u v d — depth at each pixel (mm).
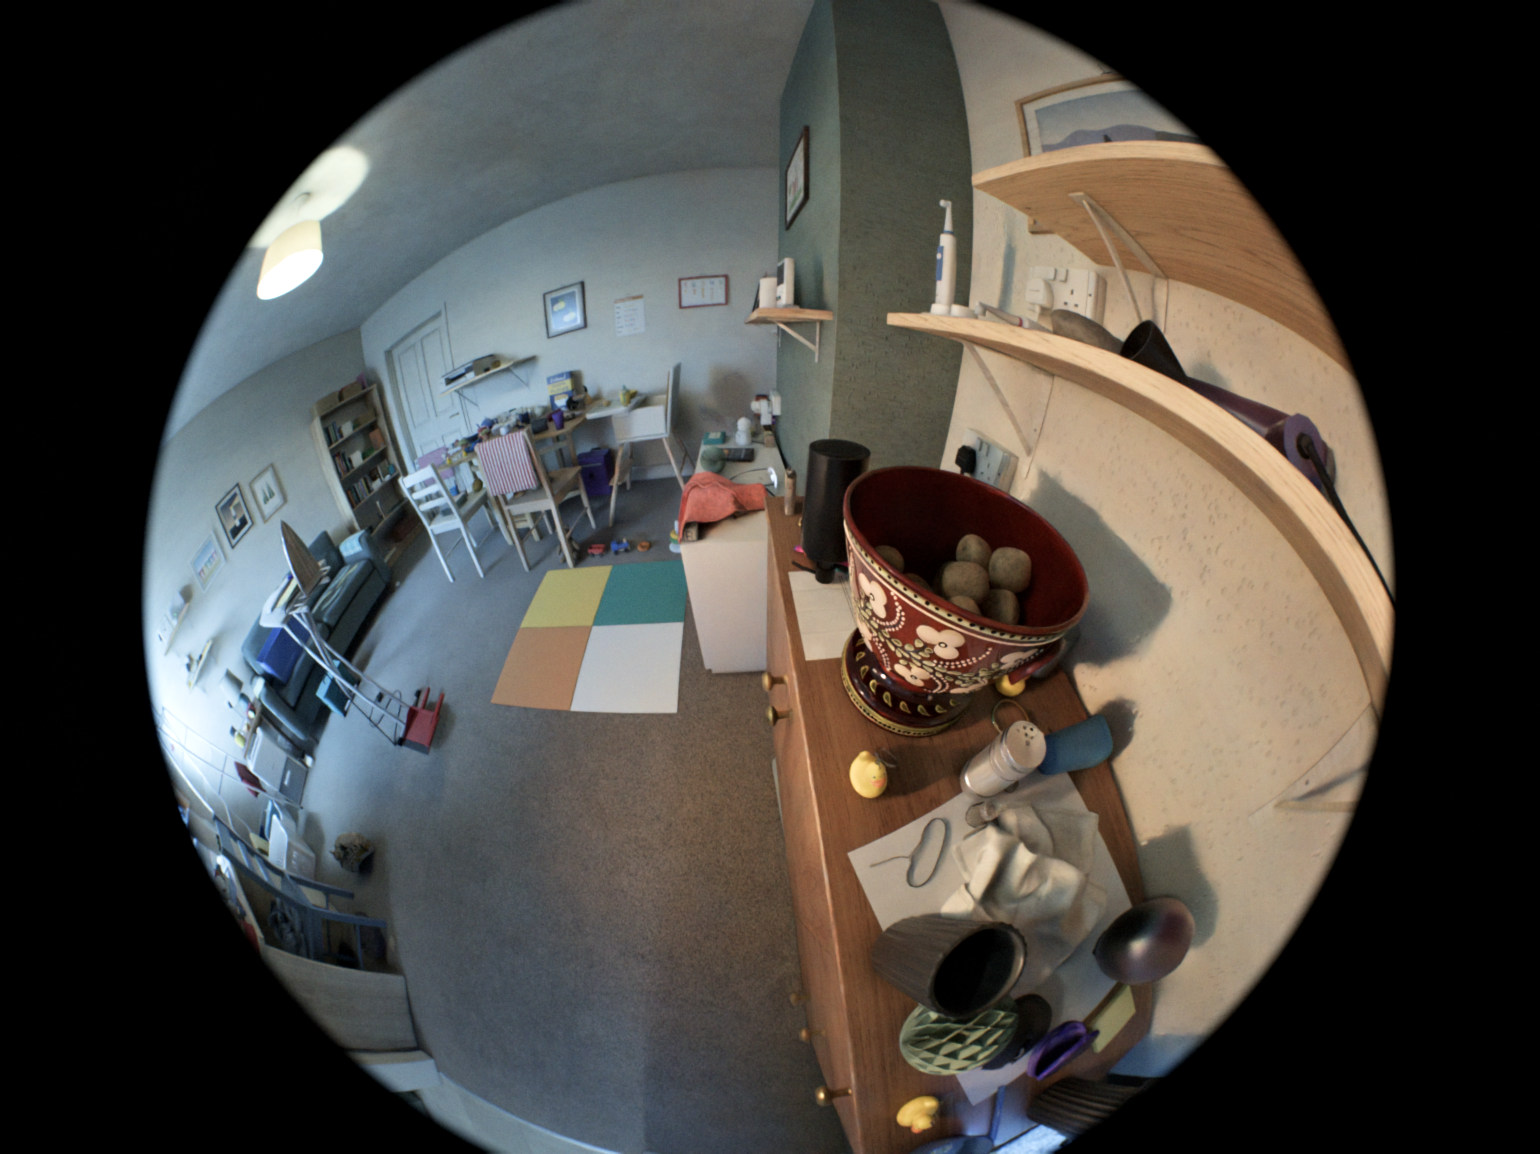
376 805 578
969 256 380
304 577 324
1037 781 279
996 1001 58
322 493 954
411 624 1417
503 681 1225
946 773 308
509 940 448
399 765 781
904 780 308
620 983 451
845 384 614
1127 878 135
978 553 318
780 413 1384
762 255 1521
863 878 235
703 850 844
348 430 1030
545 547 1974
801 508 694
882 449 721
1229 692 97
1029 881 182
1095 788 248
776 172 1007
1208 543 139
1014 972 73
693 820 917
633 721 1167
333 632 919
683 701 1243
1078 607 194
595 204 995
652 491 2473
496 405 1916
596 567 1807
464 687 1172
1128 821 200
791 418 1128
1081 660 368
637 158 666
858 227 367
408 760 819
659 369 2048
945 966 134
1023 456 461
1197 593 160
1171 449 169
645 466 2562
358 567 1216
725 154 783
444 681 1173
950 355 558
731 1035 349
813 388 768
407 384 1467
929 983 85
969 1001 71
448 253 764
